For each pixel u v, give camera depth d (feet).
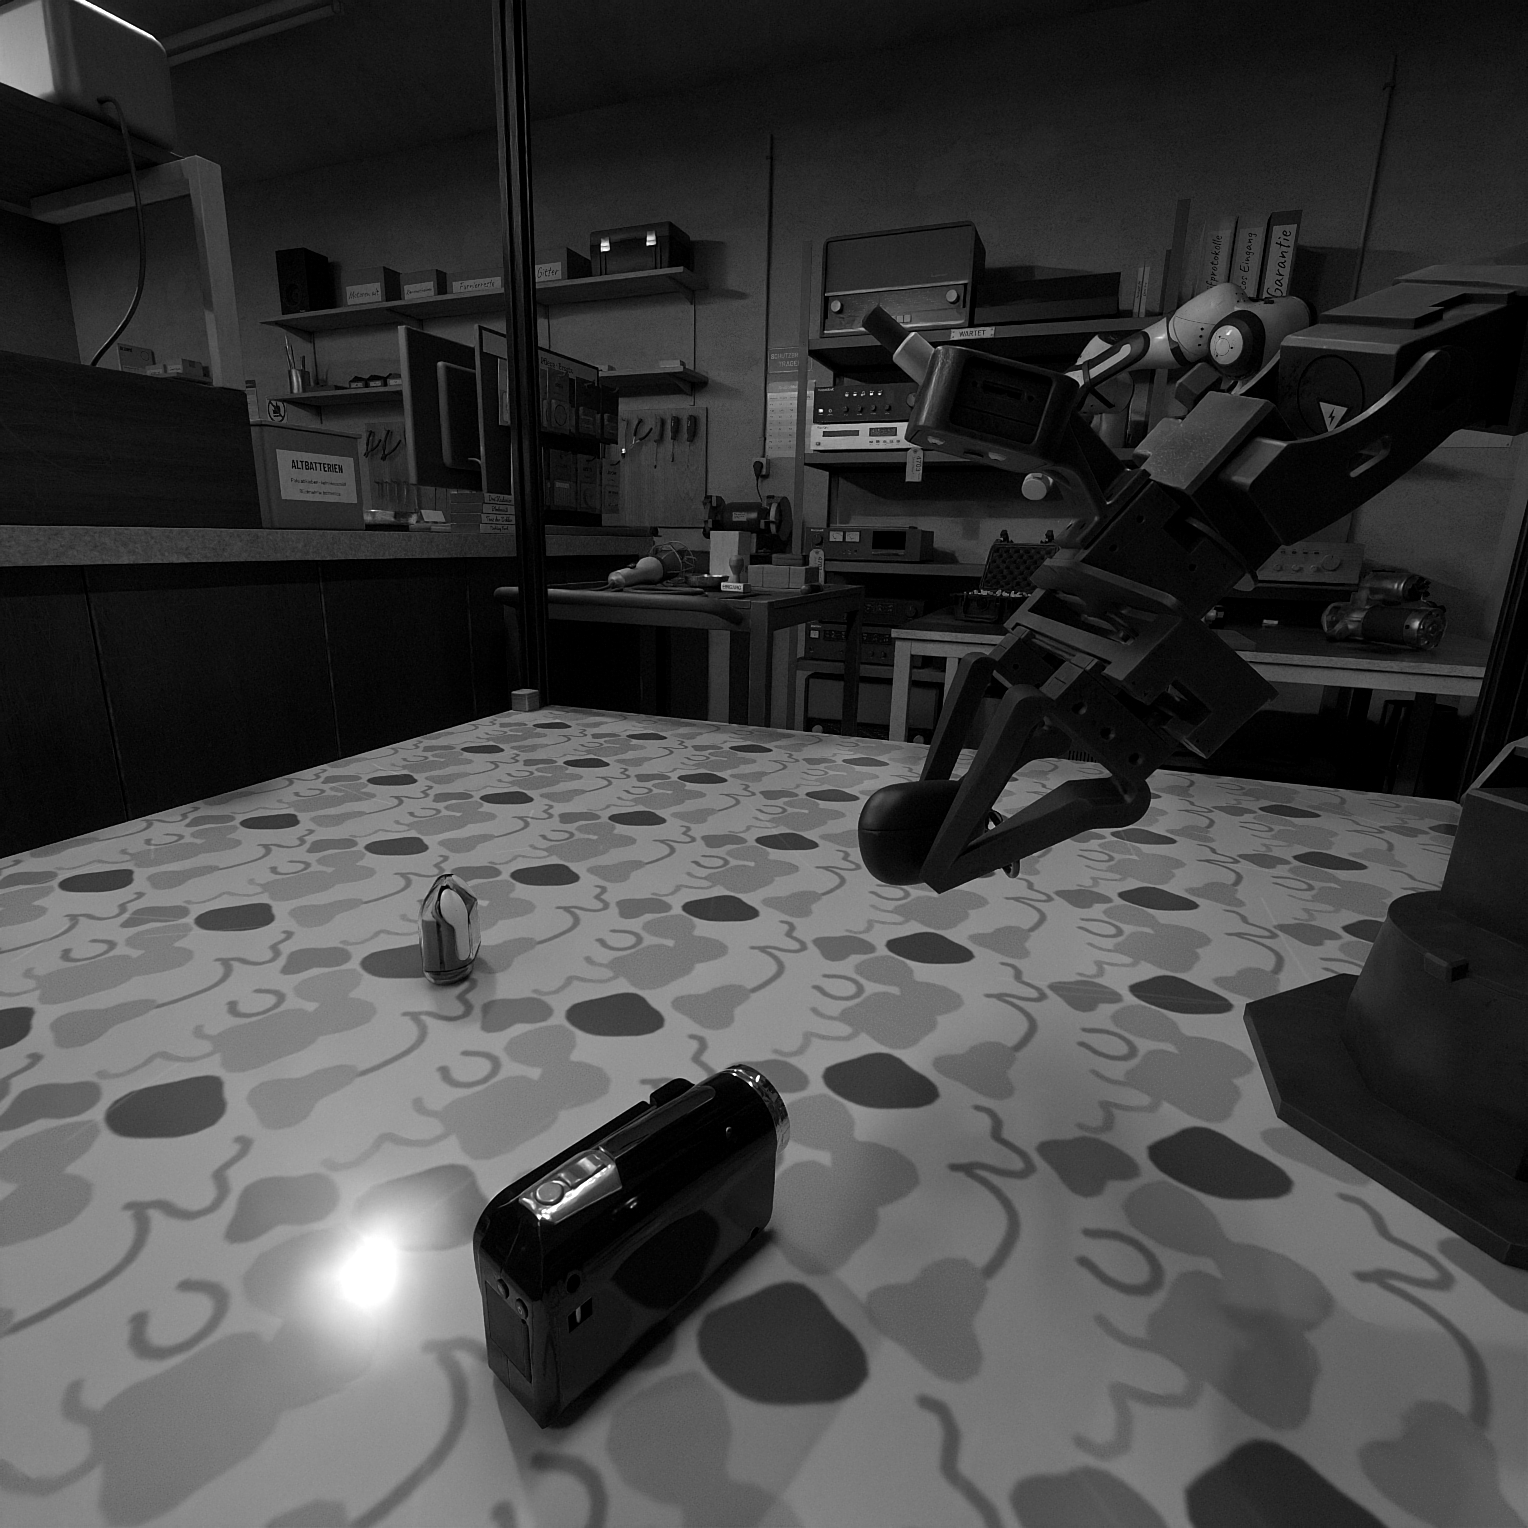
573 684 5.664
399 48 9.768
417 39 9.583
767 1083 0.947
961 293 8.816
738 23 9.195
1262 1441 0.737
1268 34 8.290
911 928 1.734
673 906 1.814
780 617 4.132
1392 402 0.770
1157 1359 0.814
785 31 9.324
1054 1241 0.954
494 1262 0.729
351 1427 0.734
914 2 8.750
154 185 3.015
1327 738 9.428
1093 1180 1.049
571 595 3.975
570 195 11.559
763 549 10.933
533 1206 0.733
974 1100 1.199
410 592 4.202
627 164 11.146
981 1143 1.112
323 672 3.773
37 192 3.237
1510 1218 0.953
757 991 1.479
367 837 2.180
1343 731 9.517
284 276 12.976
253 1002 1.403
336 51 9.836
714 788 2.681
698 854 2.116
